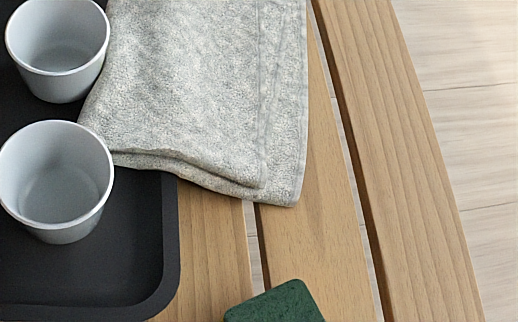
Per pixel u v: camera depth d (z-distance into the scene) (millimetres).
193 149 484
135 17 582
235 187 497
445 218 486
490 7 953
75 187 498
